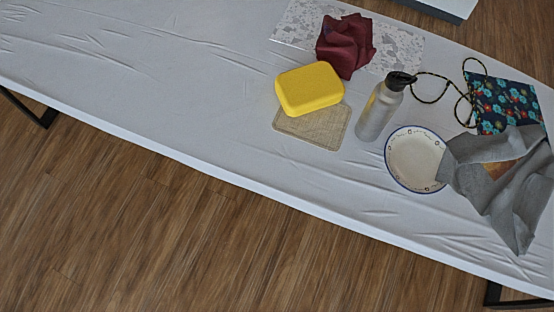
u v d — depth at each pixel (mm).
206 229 1549
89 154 1704
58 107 1006
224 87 964
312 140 891
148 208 1587
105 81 976
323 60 982
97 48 1033
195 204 1598
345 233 1543
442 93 958
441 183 816
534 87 988
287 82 912
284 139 895
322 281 1453
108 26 1075
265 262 1488
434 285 1435
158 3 1117
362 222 798
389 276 1458
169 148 890
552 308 1338
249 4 1110
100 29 1069
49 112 1779
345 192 835
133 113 928
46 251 1484
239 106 938
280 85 908
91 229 1538
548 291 719
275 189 834
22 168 1666
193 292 1430
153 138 895
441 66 1008
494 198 812
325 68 933
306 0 1116
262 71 988
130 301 1405
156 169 1671
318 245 1520
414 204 819
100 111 931
